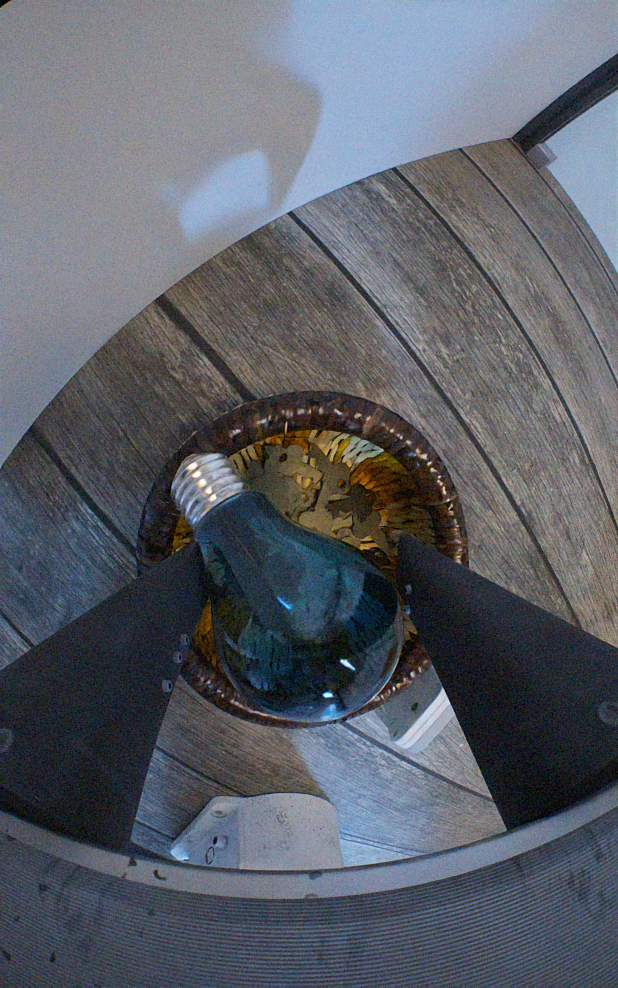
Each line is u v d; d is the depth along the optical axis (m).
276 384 0.247
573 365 0.338
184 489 0.108
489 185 0.281
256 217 0.205
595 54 0.094
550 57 0.106
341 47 0.074
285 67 0.076
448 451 0.297
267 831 0.240
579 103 0.177
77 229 0.095
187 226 0.160
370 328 0.263
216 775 0.265
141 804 0.242
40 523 0.200
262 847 0.220
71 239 0.097
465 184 0.272
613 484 0.382
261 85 0.082
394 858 0.365
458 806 0.381
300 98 0.104
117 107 0.052
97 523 0.216
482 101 0.171
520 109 0.204
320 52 0.074
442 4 0.051
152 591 0.068
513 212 0.294
